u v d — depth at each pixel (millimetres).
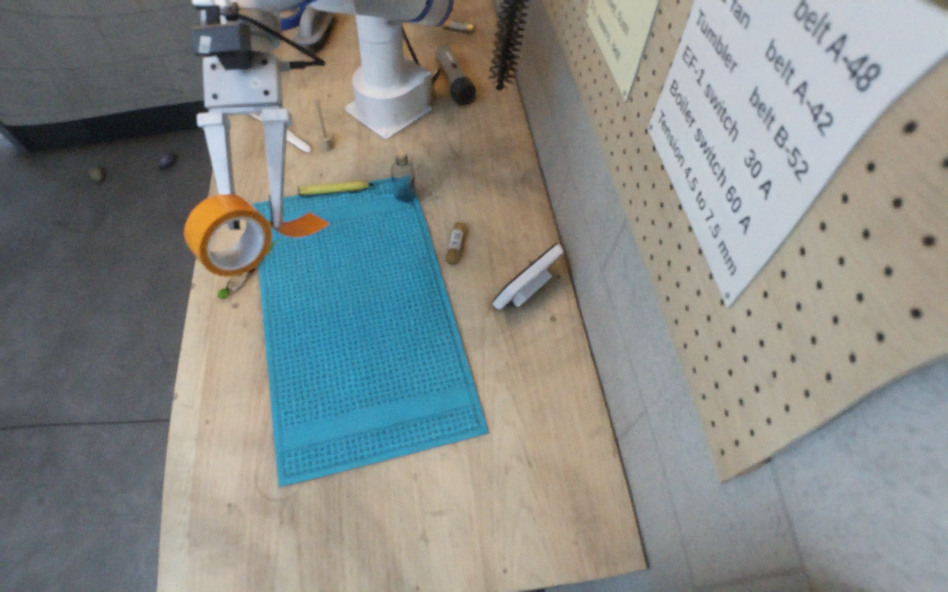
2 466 1522
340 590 619
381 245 891
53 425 1597
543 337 809
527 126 1064
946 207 225
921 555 273
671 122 475
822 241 304
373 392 751
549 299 846
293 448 706
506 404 750
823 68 280
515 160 1012
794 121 313
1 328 1779
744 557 431
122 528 1444
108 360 1733
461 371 772
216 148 495
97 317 1820
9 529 1431
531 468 704
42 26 1829
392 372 768
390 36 907
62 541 1414
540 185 979
